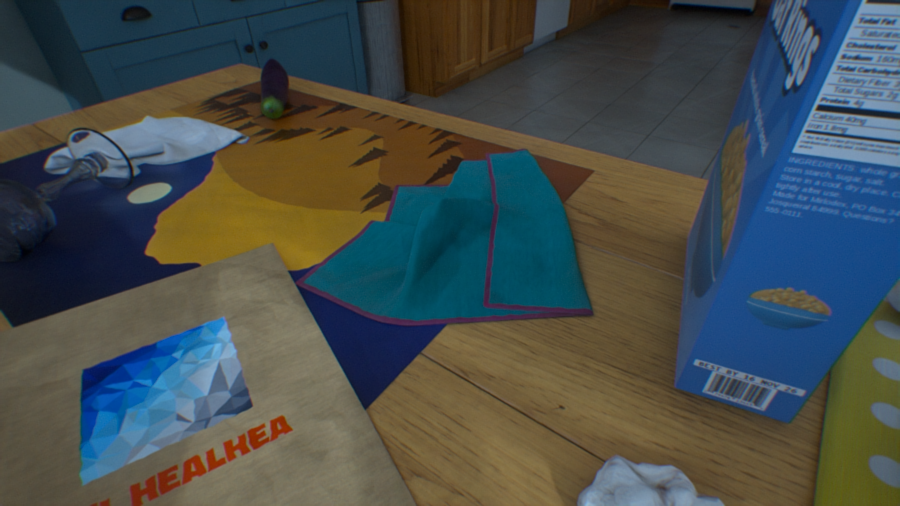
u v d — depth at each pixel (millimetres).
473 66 3029
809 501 258
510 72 3358
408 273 396
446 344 358
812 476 269
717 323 276
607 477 245
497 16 3060
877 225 212
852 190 208
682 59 3468
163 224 506
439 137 664
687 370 306
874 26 175
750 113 305
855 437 284
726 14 4623
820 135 202
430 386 327
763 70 300
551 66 3439
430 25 2739
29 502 271
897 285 354
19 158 655
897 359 328
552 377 330
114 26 1590
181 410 316
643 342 353
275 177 584
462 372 336
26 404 325
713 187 379
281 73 803
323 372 337
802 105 199
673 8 4937
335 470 280
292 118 742
